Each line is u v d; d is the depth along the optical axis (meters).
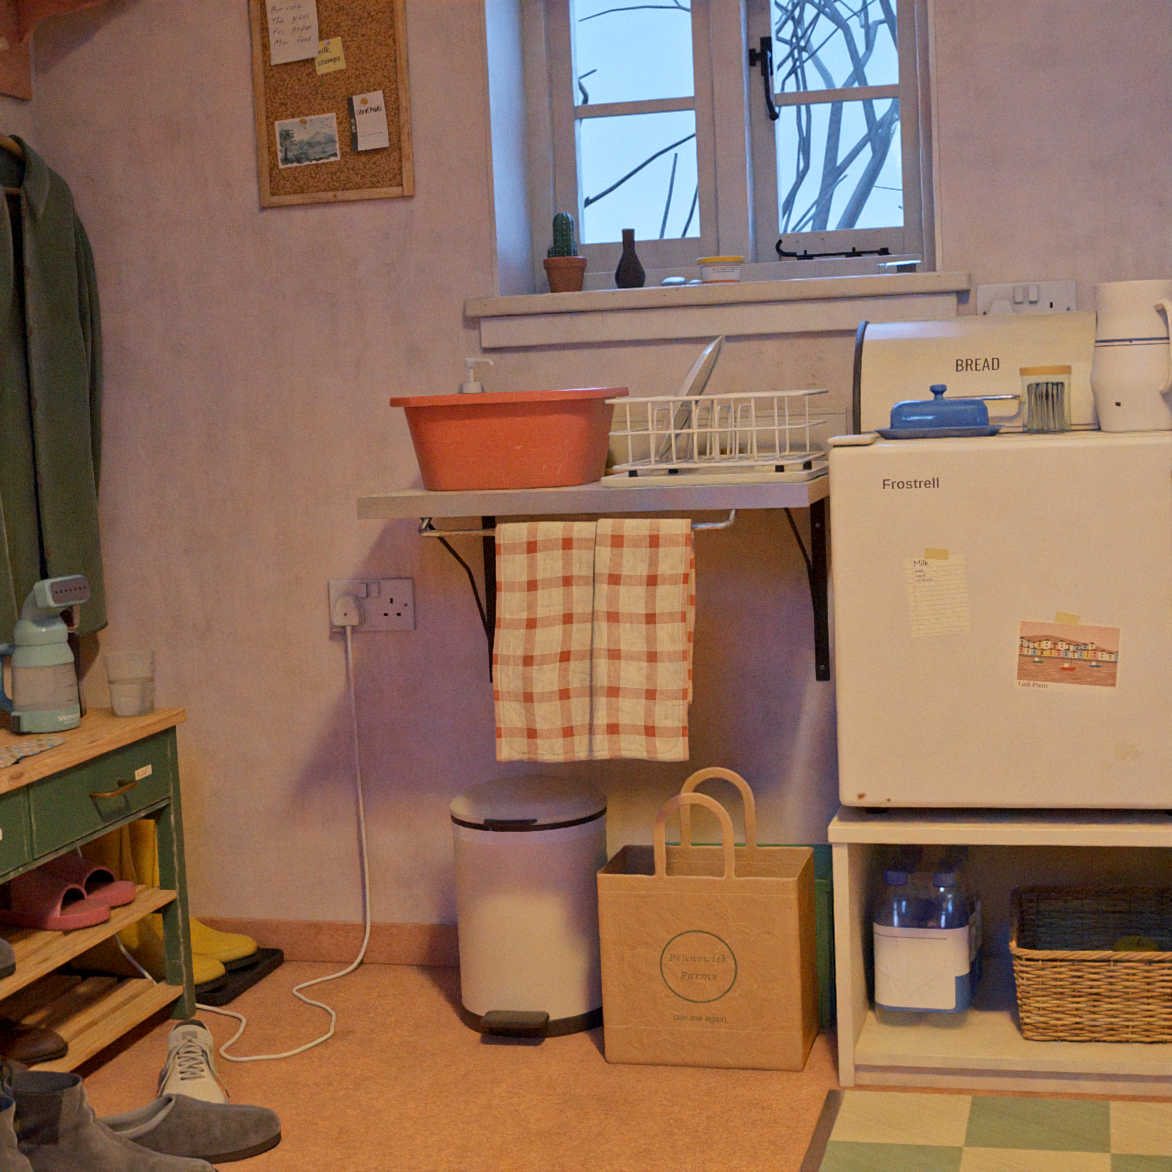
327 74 3.184
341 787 3.325
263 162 3.221
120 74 3.286
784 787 3.130
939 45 2.945
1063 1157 2.374
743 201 3.263
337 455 3.261
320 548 3.287
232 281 3.275
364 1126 2.590
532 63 3.327
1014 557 2.518
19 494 3.149
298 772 3.342
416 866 3.306
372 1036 2.957
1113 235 2.911
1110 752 2.514
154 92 3.274
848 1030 2.645
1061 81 2.906
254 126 3.236
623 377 3.124
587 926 2.934
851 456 2.557
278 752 3.347
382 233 3.200
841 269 3.234
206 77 3.248
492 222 3.151
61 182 3.237
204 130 3.259
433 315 3.193
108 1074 2.832
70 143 3.323
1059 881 3.021
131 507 3.367
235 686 3.354
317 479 3.275
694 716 3.155
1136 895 2.920
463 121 3.145
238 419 3.299
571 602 2.667
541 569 2.667
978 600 2.536
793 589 3.092
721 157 3.264
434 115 3.156
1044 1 2.899
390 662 3.277
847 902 2.626
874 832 2.600
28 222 3.142
